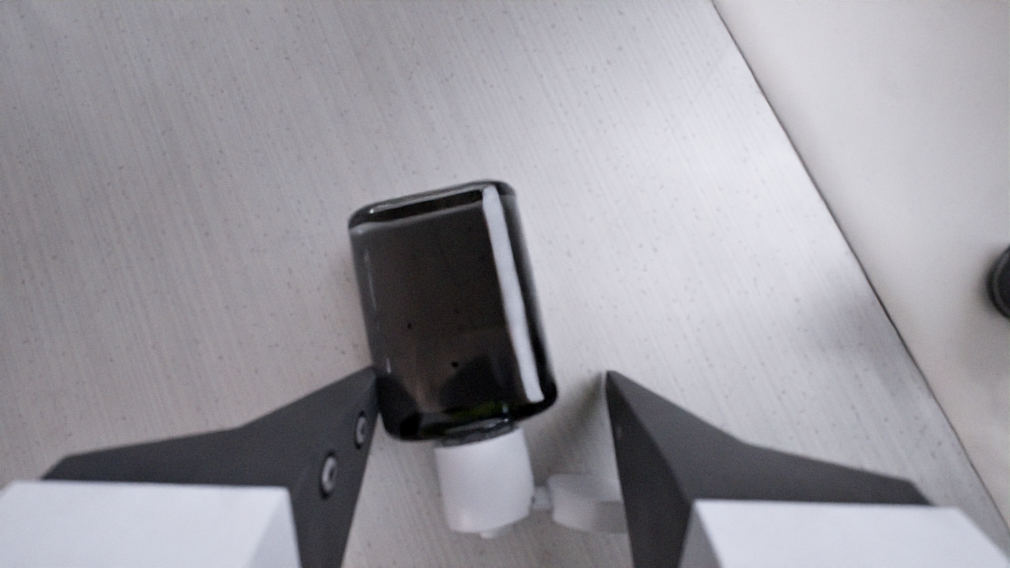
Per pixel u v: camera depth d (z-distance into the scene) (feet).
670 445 0.303
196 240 0.499
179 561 0.206
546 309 0.472
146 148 0.513
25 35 0.535
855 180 0.467
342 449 0.327
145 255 0.500
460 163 0.493
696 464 0.281
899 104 0.474
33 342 0.496
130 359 0.489
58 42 0.532
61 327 0.496
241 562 0.206
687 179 0.479
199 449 0.278
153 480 0.253
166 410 0.481
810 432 0.448
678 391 0.458
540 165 0.488
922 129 0.470
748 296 0.464
